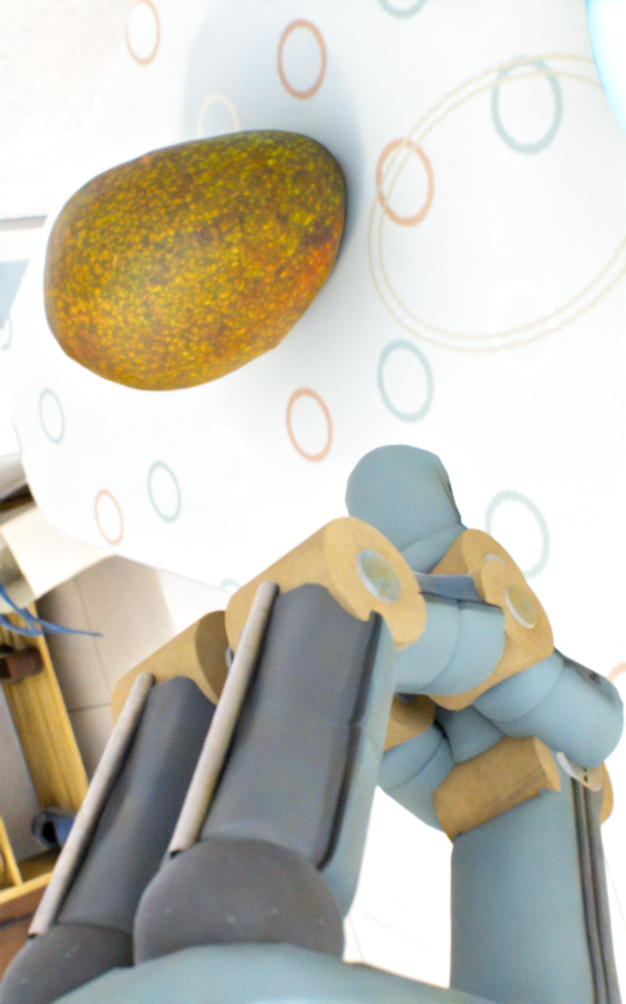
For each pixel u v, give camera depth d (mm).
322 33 360
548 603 341
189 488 472
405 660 128
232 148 343
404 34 335
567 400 320
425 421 364
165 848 112
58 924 104
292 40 371
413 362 362
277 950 83
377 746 109
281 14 373
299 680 109
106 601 2424
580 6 288
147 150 445
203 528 470
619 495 314
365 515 172
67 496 553
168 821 115
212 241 335
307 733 105
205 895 88
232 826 94
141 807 115
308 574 121
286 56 375
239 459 442
